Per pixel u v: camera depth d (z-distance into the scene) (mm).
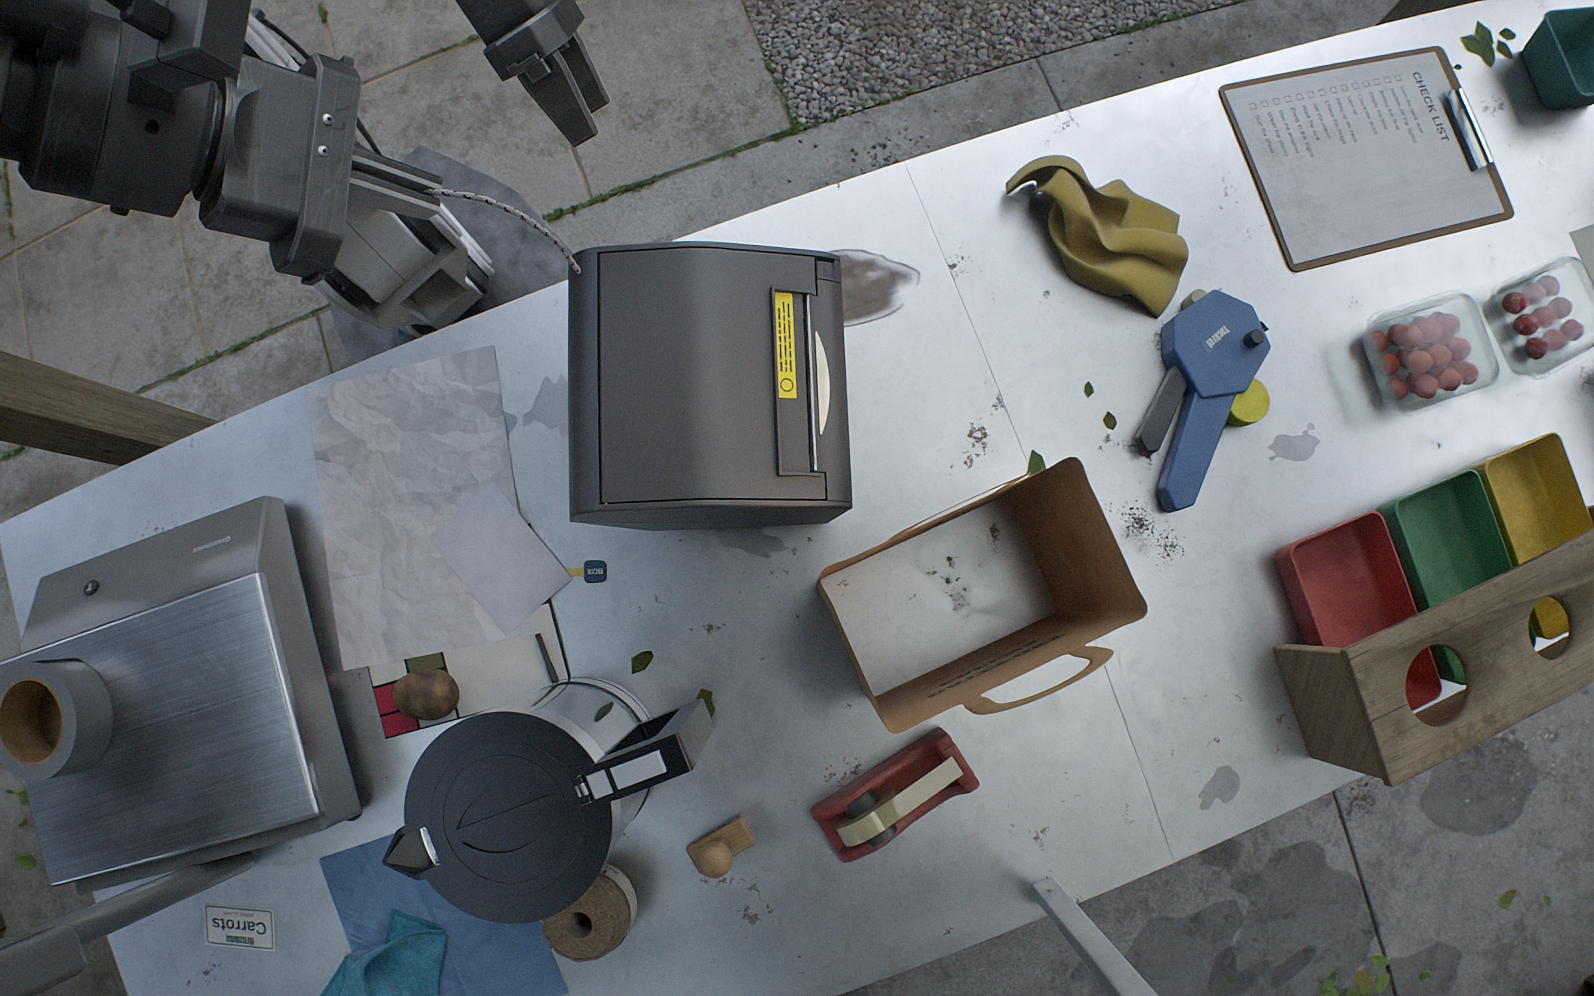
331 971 812
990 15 1831
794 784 828
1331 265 871
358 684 838
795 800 826
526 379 864
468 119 1817
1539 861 1659
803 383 712
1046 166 826
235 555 775
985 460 854
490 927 816
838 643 839
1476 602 704
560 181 1802
